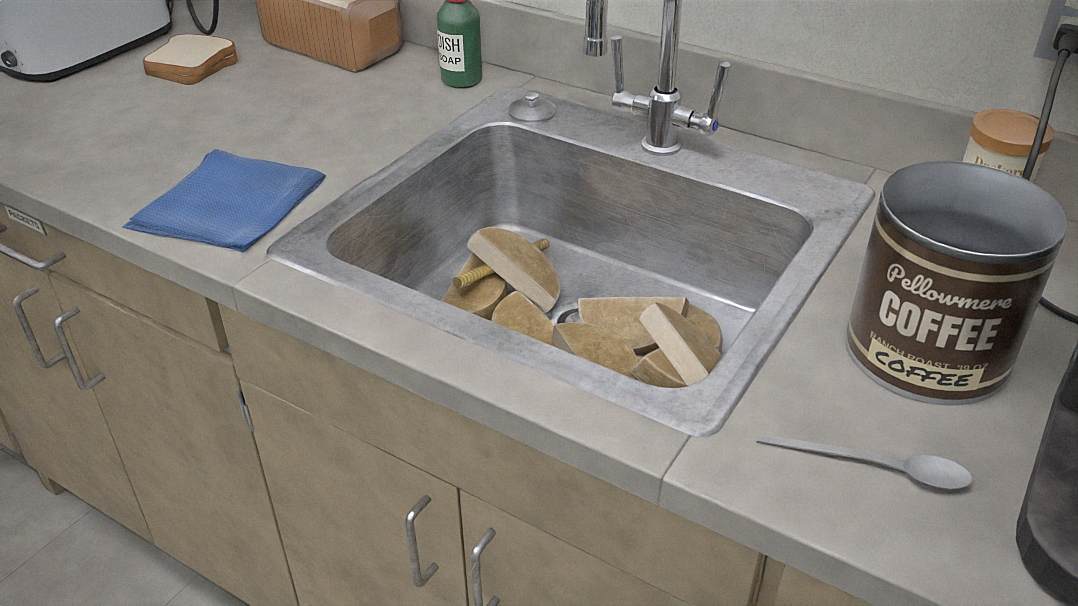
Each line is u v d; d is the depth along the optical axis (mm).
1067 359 957
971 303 831
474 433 1018
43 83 1445
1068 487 775
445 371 943
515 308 1234
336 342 999
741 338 978
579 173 1320
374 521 1252
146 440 1522
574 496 982
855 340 944
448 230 1342
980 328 847
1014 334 865
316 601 1500
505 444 999
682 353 1086
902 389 911
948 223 961
